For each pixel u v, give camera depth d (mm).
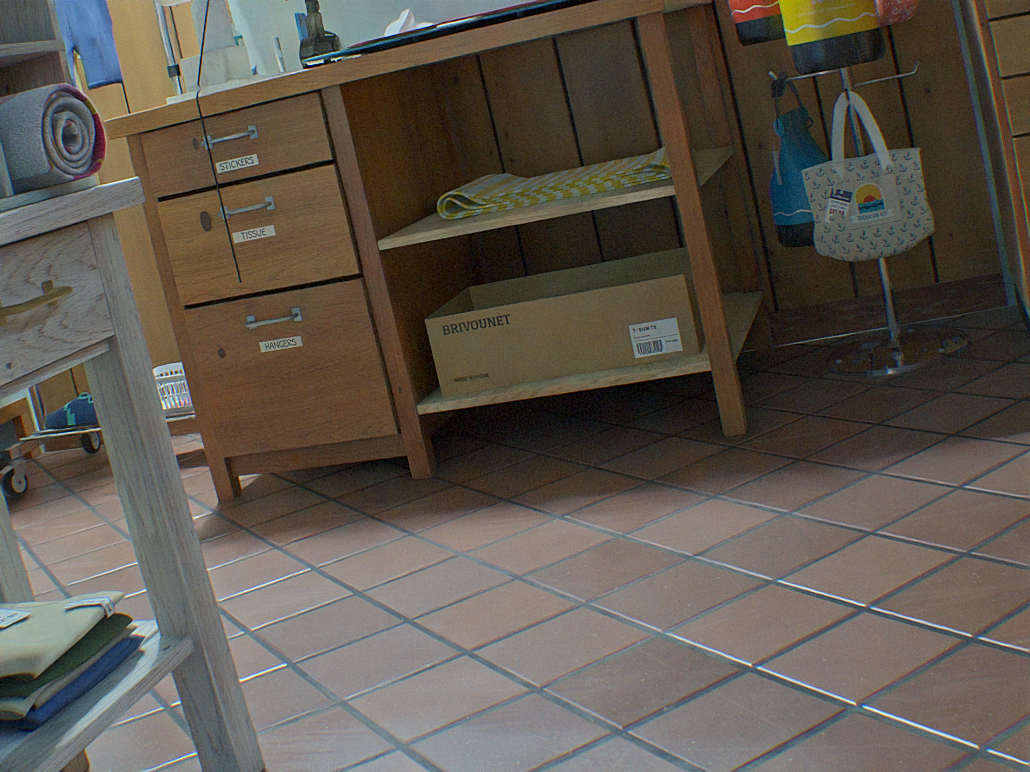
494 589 2253
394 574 2436
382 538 2660
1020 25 2563
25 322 1481
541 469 2886
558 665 1895
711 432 2859
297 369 3053
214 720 1701
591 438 3034
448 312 3181
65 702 1485
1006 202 2874
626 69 3473
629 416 3142
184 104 3002
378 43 2845
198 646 1687
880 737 1466
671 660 1822
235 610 2418
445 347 3021
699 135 3444
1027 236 2643
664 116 2734
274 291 3524
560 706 1763
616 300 2902
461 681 1914
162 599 1691
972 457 2296
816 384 3023
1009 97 2593
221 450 3148
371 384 3005
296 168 3698
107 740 1941
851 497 2268
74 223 1638
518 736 1703
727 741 1557
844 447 2540
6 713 1443
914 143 3283
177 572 1677
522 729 1720
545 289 3311
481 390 3009
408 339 3080
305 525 2858
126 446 1668
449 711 1823
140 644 1693
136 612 2512
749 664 1749
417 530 2665
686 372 2810
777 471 2503
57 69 1683
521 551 2409
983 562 1858
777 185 3089
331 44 3407
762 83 3374
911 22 3236
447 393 3037
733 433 2796
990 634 1635
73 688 1506
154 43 3860
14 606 1708
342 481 3145
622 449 2893
